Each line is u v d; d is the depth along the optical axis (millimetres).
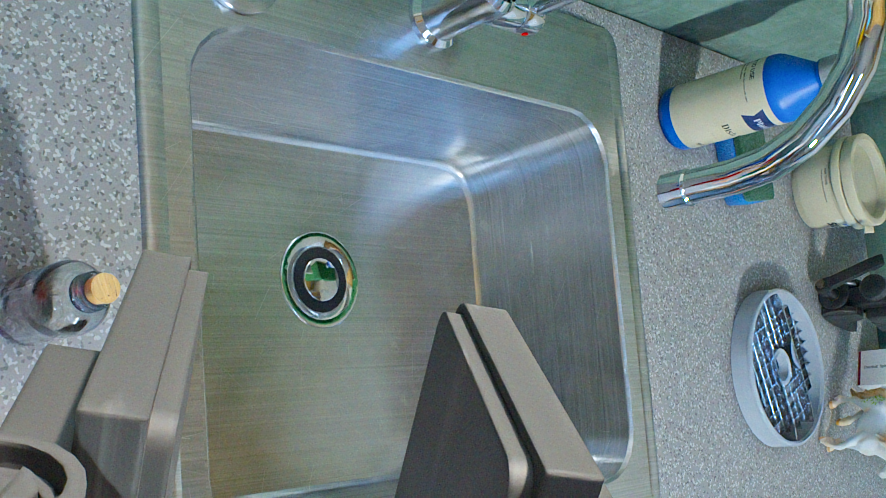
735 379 1081
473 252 1064
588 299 970
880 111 1420
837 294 1241
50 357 93
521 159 1016
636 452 933
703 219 1086
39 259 554
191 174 629
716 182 608
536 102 900
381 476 930
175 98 628
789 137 574
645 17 1037
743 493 1067
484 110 901
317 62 745
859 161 1242
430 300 1008
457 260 1045
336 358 911
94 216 581
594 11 988
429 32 793
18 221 548
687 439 1003
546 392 92
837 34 1136
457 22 774
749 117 982
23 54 563
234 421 825
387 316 963
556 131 972
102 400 71
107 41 602
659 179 638
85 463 71
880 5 544
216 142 850
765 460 1111
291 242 892
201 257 824
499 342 101
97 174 585
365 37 754
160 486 74
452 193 1053
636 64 1030
